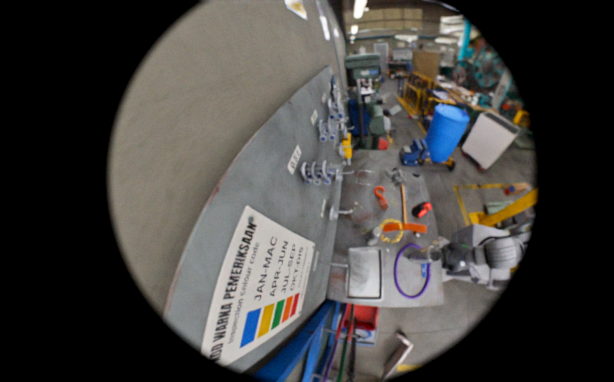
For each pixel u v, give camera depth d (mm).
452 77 2742
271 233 158
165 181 64
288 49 225
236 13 82
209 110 98
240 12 86
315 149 339
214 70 91
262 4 112
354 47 6161
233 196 108
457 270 220
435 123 1339
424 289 405
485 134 1079
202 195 98
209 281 68
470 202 1183
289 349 146
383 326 741
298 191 244
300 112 248
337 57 1041
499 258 113
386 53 5989
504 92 1159
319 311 390
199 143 94
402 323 704
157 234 52
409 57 4355
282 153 192
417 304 379
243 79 133
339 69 1151
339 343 713
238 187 115
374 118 1051
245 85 139
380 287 491
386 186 859
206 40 68
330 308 456
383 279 499
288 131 207
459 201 1261
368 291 498
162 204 60
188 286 51
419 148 781
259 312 108
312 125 316
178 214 73
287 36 211
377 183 894
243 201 120
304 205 270
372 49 6008
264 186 153
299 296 217
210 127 103
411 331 616
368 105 1297
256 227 133
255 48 137
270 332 112
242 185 120
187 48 55
